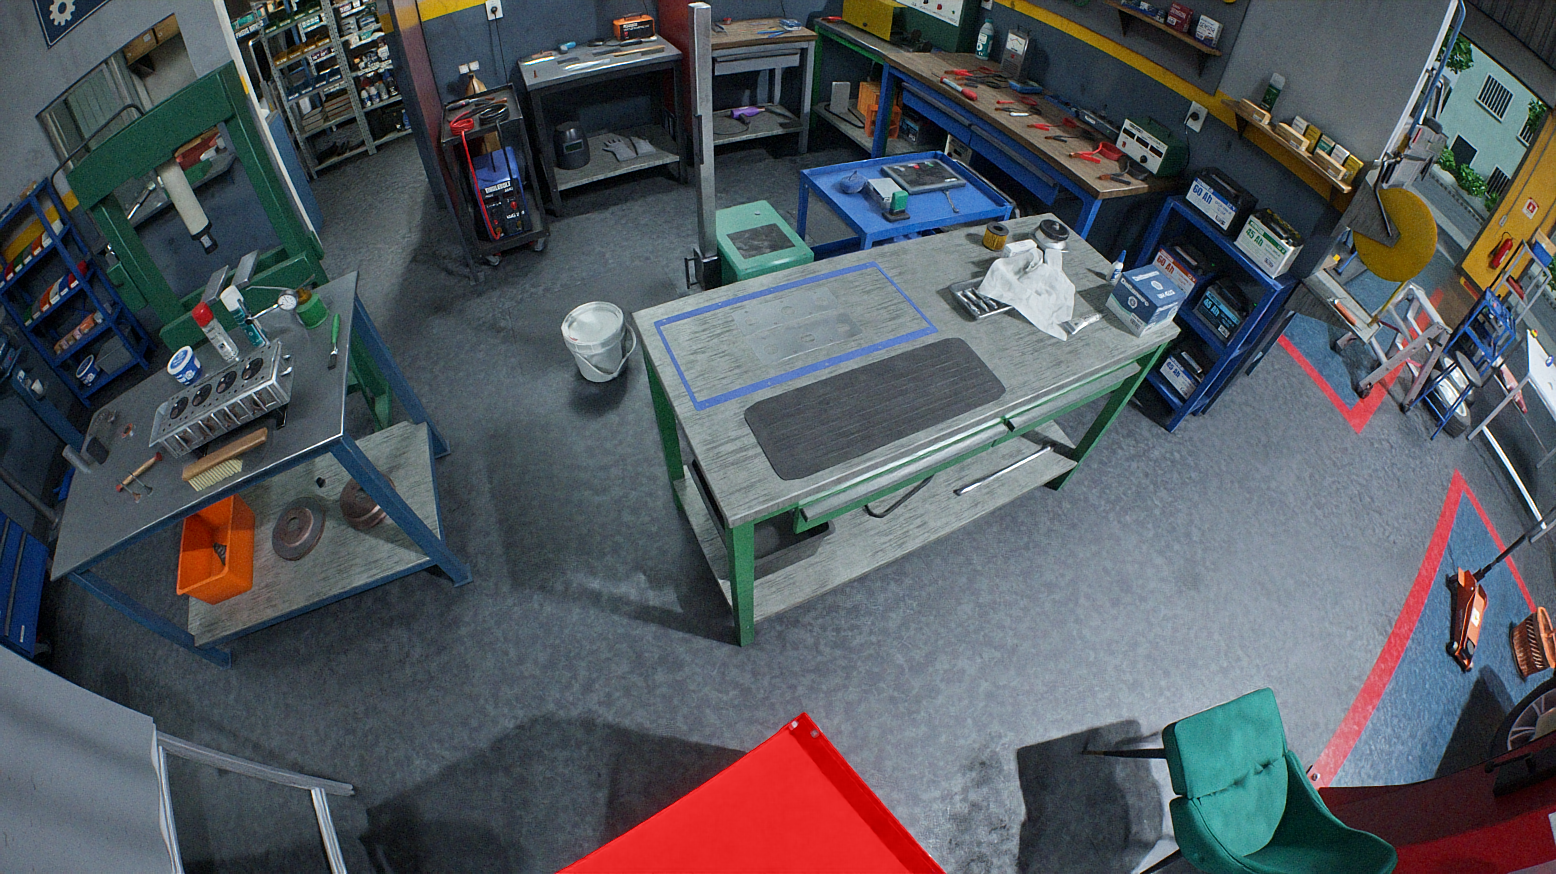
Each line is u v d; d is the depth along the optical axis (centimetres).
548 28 264.8
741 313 134.4
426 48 235.7
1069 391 137.9
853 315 135.7
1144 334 138.6
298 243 154.0
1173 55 178.1
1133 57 197.9
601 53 265.0
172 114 91.3
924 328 134.2
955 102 234.2
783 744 88.7
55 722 36.6
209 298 140.2
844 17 306.7
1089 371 129.9
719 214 175.0
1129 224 244.7
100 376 216.1
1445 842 56.4
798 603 165.2
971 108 225.3
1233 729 113.9
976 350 131.0
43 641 116.6
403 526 146.4
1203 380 207.5
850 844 78.8
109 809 40.2
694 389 120.4
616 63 253.8
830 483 109.8
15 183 104.4
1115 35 198.7
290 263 153.3
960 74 247.7
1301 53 126.2
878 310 137.2
